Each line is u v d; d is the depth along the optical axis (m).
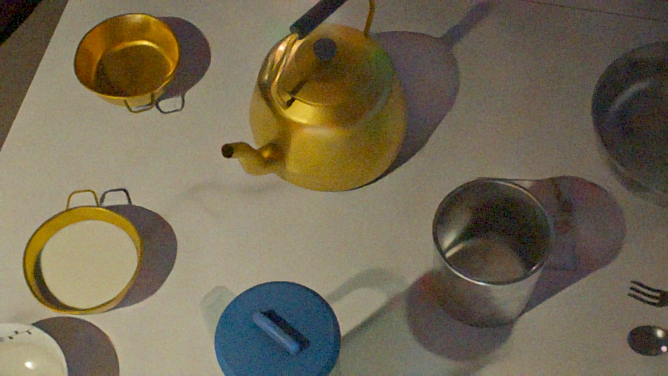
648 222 1.065
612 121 1.103
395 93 1.040
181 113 1.149
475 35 1.194
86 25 1.217
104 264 1.030
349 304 1.027
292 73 1.009
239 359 0.763
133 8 1.228
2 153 1.129
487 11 1.211
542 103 1.143
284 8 1.222
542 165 1.103
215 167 1.112
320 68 1.006
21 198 1.099
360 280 1.040
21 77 1.534
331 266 1.049
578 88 1.152
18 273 1.055
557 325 1.010
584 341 1.001
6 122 1.494
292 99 1.012
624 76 1.096
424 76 1.166
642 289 1.027
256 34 1.203
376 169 1.070
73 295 1.013
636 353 0.993
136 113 1.103
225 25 1.211
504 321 1.000
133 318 1.026
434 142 1.121
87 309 0.986
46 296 1.014
